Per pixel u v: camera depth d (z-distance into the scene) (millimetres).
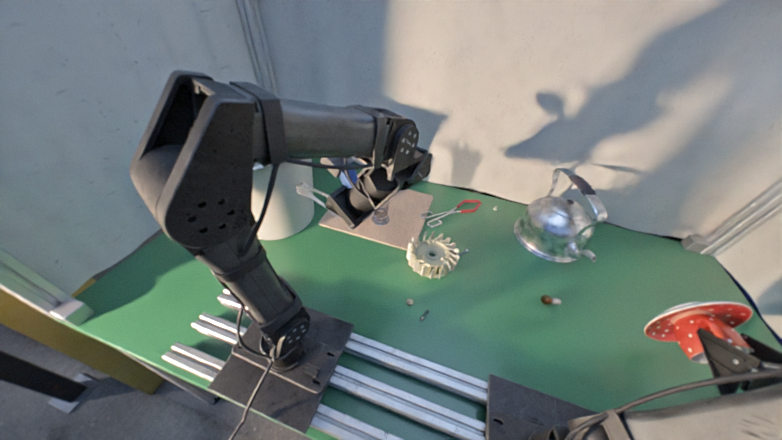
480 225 834
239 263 272
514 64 693
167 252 683
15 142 457
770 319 640
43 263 531
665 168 731
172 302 586
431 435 446
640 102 657
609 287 691
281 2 770
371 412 464
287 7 775
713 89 603
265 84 900
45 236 529
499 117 787
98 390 1066
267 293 327
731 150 658
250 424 1020
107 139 579
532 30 639
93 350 826
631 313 639
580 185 666
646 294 683
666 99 635
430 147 902
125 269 639
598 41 609
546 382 516
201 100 222
